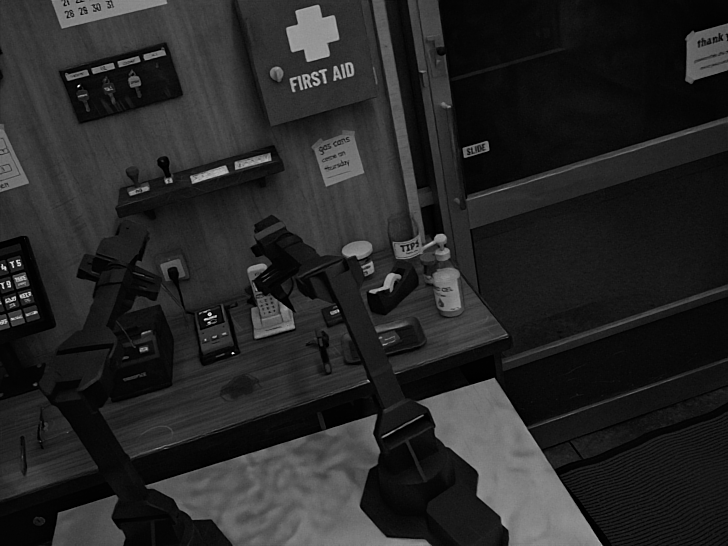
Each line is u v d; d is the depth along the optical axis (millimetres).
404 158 1962
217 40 1752
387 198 2033
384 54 1830
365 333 1266
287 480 1430
